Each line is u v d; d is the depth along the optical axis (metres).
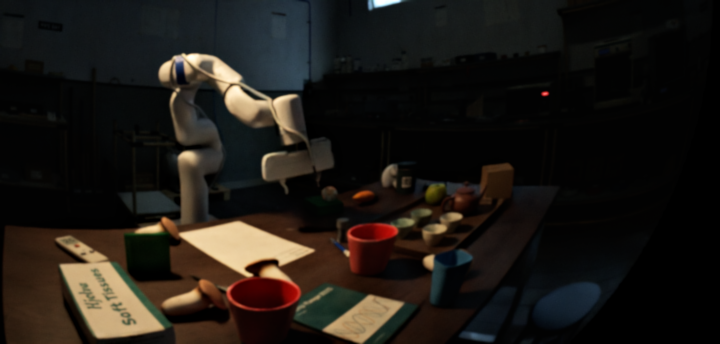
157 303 0.479
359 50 4.626
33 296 0.389
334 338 0.377
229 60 4.039
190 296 0.469
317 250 0.749
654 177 0.864
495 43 3.060
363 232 0.680
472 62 3.067
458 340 0.785
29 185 2.244
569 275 0.814
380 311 0.429
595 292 0.278
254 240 0.824
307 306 0.480
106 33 3.355
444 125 2.701
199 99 3.763
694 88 0.595
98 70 3.247
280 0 4.567
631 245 0.523
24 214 2.100
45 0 3.069
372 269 0.582
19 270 0.460
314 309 0.468
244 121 0.997
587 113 1.724
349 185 3.444
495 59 2.969
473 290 0.417
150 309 0.375
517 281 1.063
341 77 4.443
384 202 1.083
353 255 0.612
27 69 2.670
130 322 0.330
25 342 0.249
